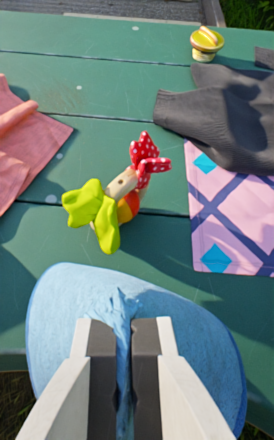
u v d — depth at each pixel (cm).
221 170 36.5
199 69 47.2
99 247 30.0
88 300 14.1
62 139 38.8
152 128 40.8
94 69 48.9
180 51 53.0
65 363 9.2
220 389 15.7
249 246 30.3
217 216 32.5
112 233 24.1
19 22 57.5
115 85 46.4
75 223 26.2
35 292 20.3
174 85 46.9
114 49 52.8
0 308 25.9
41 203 33.4
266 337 25.5
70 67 49.0
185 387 8.6
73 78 47.2
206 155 37.7
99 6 169.5
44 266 28.5
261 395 23.8
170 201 33.7
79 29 56.7
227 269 28.7
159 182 35.3
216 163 36.8
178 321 14.1
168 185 35.1
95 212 26.3
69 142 38.7
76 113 42.2
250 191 34.7
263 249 30.0
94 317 10.9
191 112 40.6
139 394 9.3
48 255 29.2
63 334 15.5
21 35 54.6
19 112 38.4
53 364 16.4
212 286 27.7
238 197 34.1
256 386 24.0
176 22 155.8
